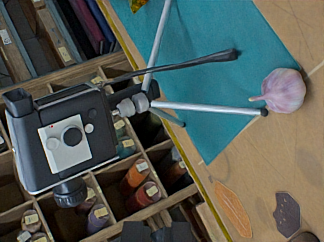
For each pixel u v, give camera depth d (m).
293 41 0.500
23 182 0.574
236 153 0.696
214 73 0.665
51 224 2.559
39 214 1.999
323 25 0.455
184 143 0.849
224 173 0.754
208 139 0.757
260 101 0.592
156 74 0.843
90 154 0.585
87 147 0.580
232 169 0.725
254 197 0.697
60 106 0.548
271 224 0.682
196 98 0.741
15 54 2.474
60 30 2.607
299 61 0.503
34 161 0.549
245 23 0.560
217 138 0.729
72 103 0.555
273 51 0.533
